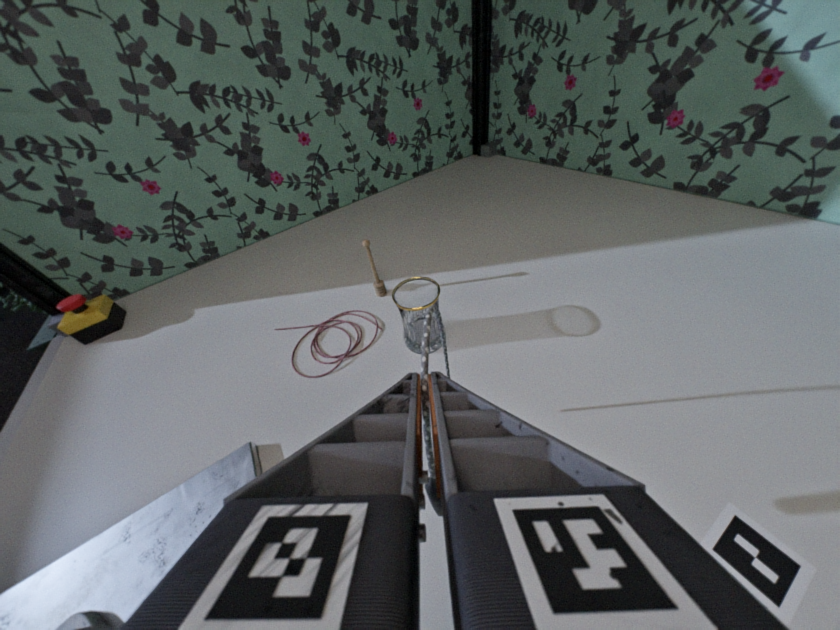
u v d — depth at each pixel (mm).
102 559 256
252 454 309
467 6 714
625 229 518
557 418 296
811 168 431
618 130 620
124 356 488
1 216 483
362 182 813
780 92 421
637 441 268
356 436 77
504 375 343
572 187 674
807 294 354
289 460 58
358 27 617
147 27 463
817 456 236
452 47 748
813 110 404
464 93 837
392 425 77
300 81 613
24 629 227
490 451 61
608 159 665
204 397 394
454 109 847
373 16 621
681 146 546
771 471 235
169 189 590
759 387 284
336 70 638
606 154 663
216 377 417
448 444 61
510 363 353
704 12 443
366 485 63
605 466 51
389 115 754
